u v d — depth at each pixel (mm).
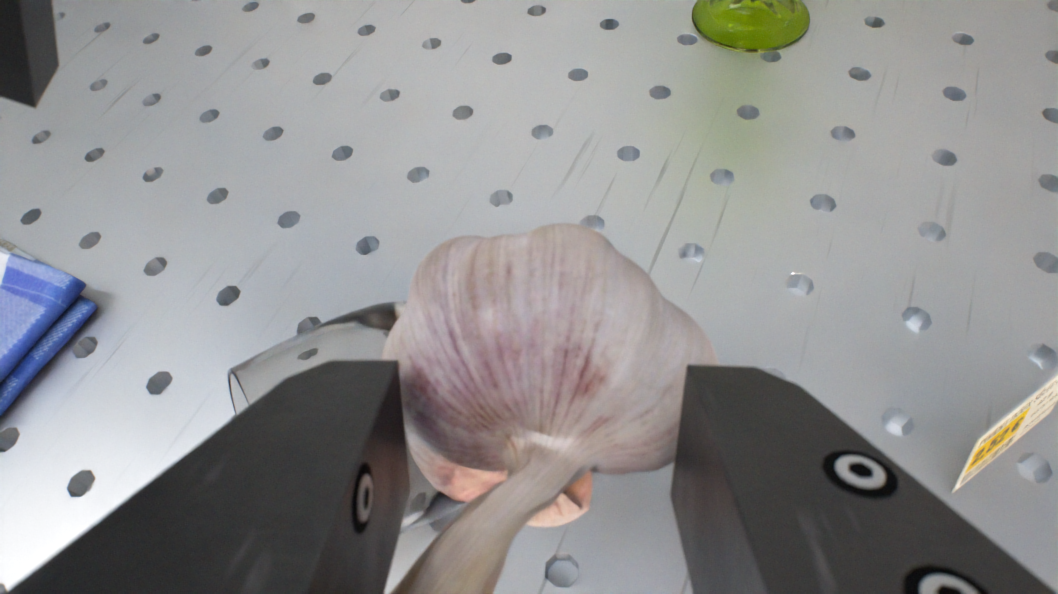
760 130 363
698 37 411
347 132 393
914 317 300
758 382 94
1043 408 251
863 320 294
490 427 104
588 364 100
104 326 331
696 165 353
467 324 100
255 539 67
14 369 309
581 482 122
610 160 361
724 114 372
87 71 456
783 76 385
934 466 256
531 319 99
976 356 279
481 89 403
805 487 75
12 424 305
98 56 464
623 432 102
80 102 437
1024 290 294
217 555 65
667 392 102
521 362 99
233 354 315
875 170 340
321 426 84
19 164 408
